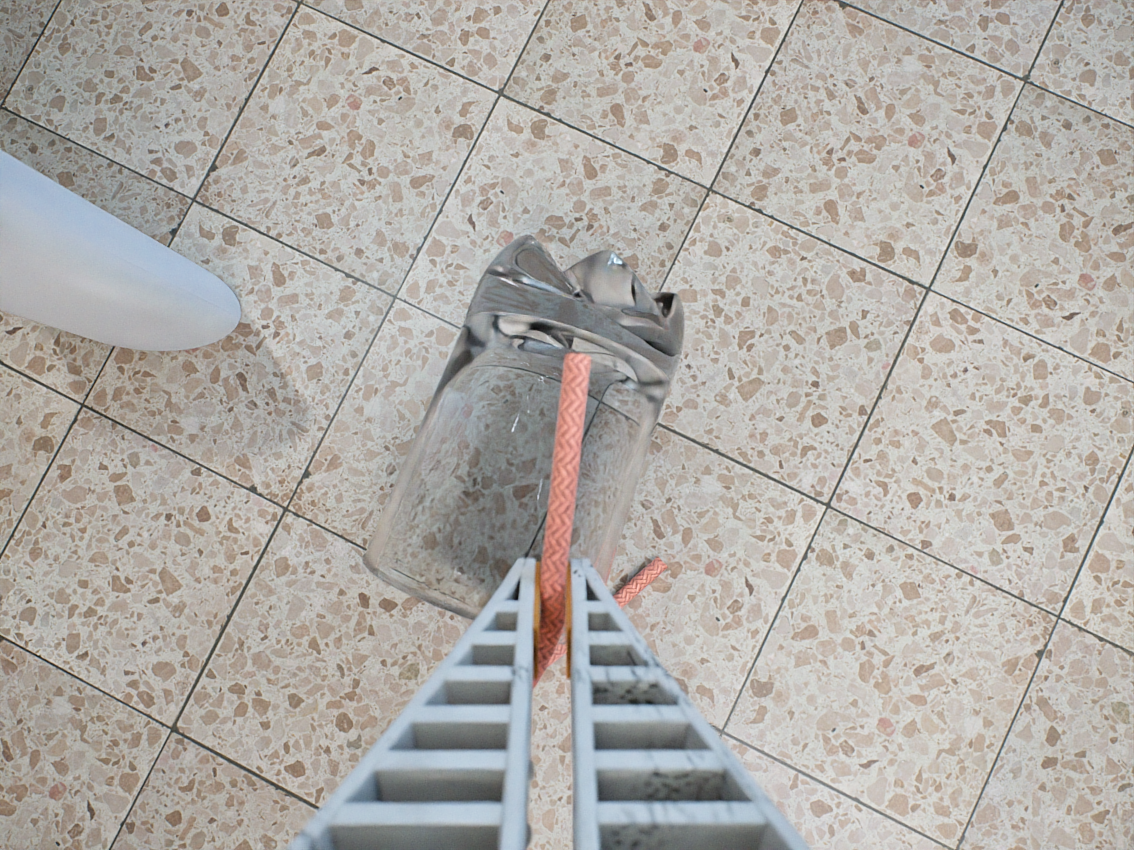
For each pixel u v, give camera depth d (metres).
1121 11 0.300
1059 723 0.277
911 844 0.275
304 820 0.284
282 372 0.299
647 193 0.300
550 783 0.282
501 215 0.302
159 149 0.309
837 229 0.296
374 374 0.298
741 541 0.287
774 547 0.286
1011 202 0.295
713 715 0.282
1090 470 0.285
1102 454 0.285
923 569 0.284
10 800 0.288
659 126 0.303
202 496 0.296
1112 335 0.289
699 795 0.124
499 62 0.307
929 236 0.295
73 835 0.286
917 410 0.289
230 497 0.295
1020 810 0.275
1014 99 0.298
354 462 0.295
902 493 0.286
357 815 0.112
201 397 0.299
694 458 0.290
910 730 0.279
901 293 0.293
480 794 0.123
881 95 0.300
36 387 0.302
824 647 0.282
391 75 0.309
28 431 0.301
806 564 0.285
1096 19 0.300
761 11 0.305
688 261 0.297
